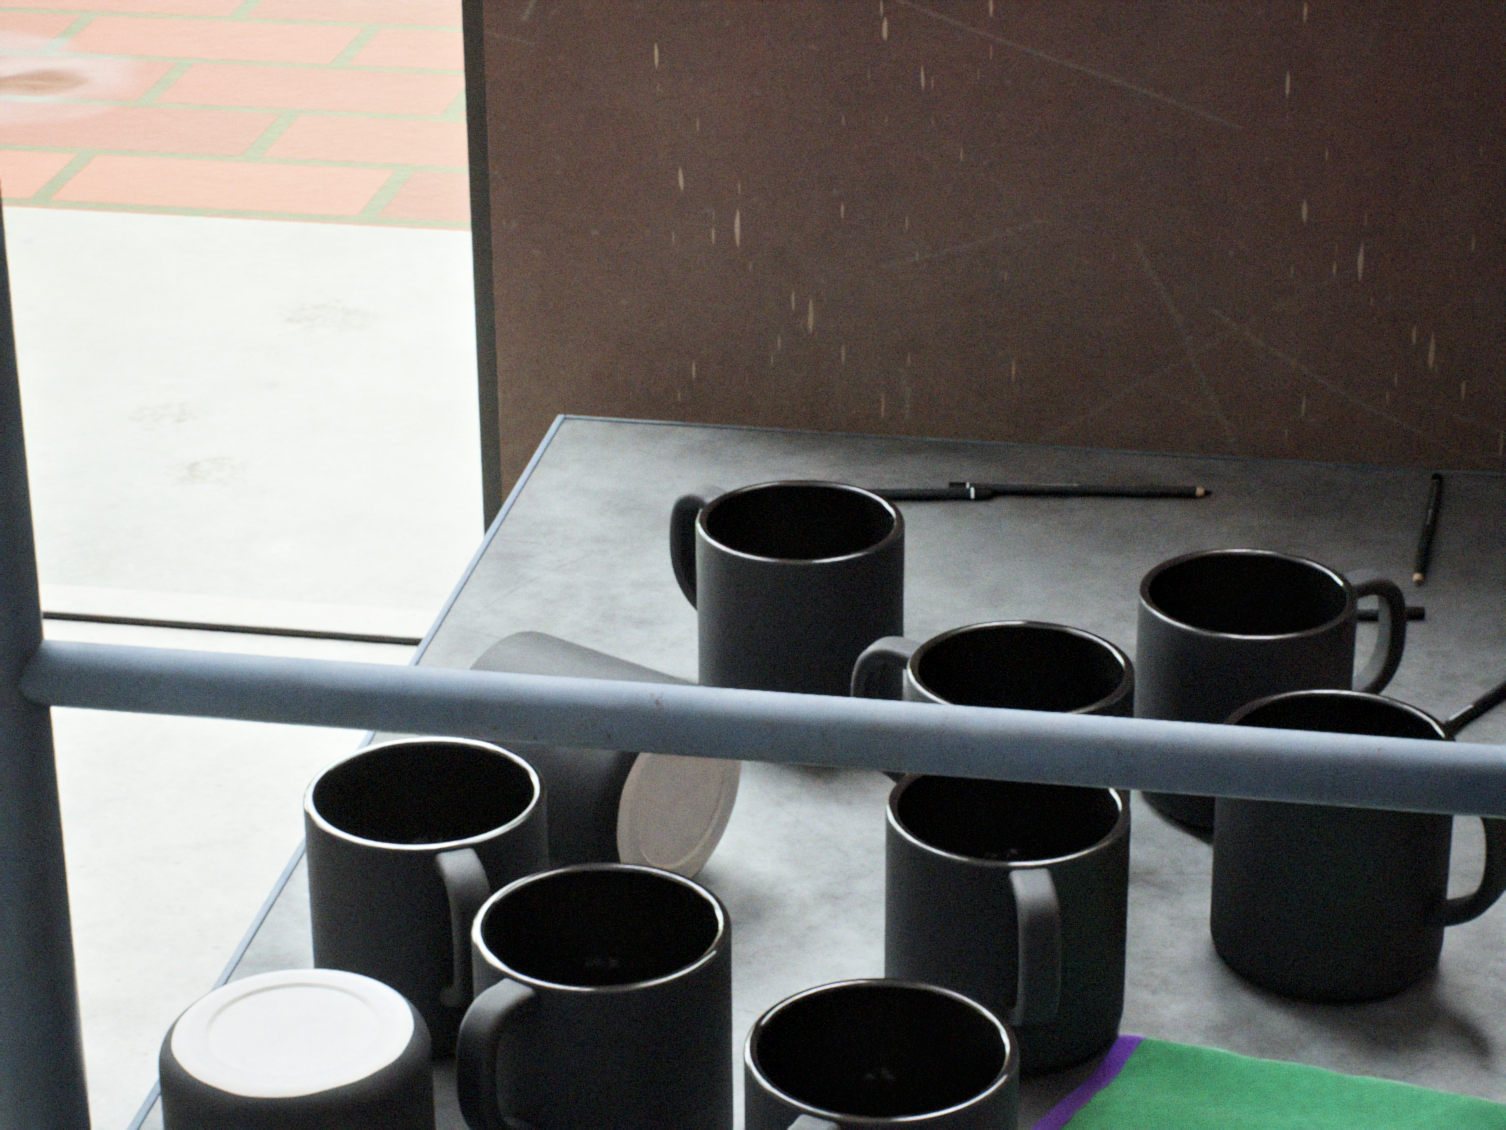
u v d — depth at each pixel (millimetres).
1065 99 1754
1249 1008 1315
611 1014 1167
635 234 1821
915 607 1621
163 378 2392
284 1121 1110
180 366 2410
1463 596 1627
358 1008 1157
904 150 1778
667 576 1652
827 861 1415
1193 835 1431
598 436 1800
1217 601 1471
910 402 1832
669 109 1791
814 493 1530
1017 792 1312
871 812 1450
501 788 1317
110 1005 1688
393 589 2097
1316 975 1308
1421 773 910
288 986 1169
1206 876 1402
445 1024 1276
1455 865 1408
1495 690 1531
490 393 1913
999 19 1743
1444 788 909
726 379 1844
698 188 1805
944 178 1780
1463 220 1744
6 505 949
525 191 1822
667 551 1677
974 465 1764
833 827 1439
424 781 1326
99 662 966
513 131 1810
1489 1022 1306
